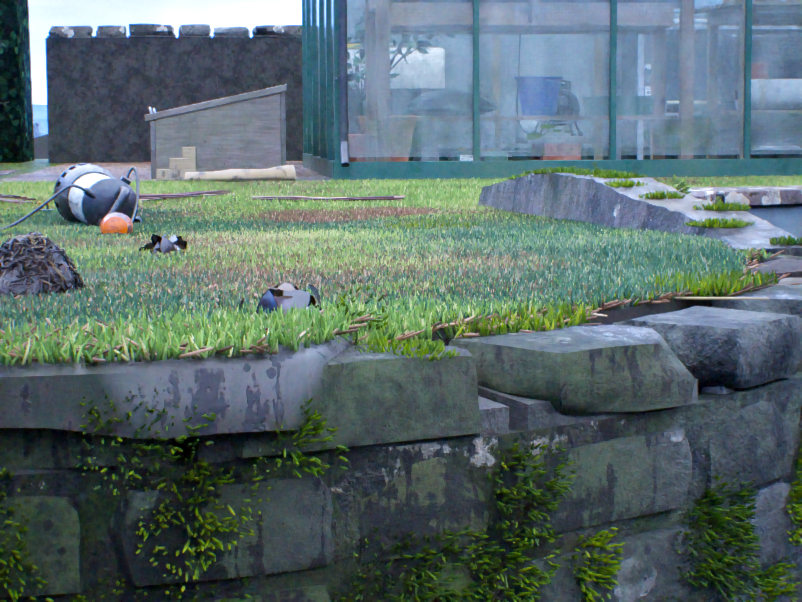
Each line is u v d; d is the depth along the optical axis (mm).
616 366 2134
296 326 1964
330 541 1940
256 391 1866
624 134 12483
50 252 2593
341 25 8036
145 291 2579
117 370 1821
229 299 2460
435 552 1997
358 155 9037
